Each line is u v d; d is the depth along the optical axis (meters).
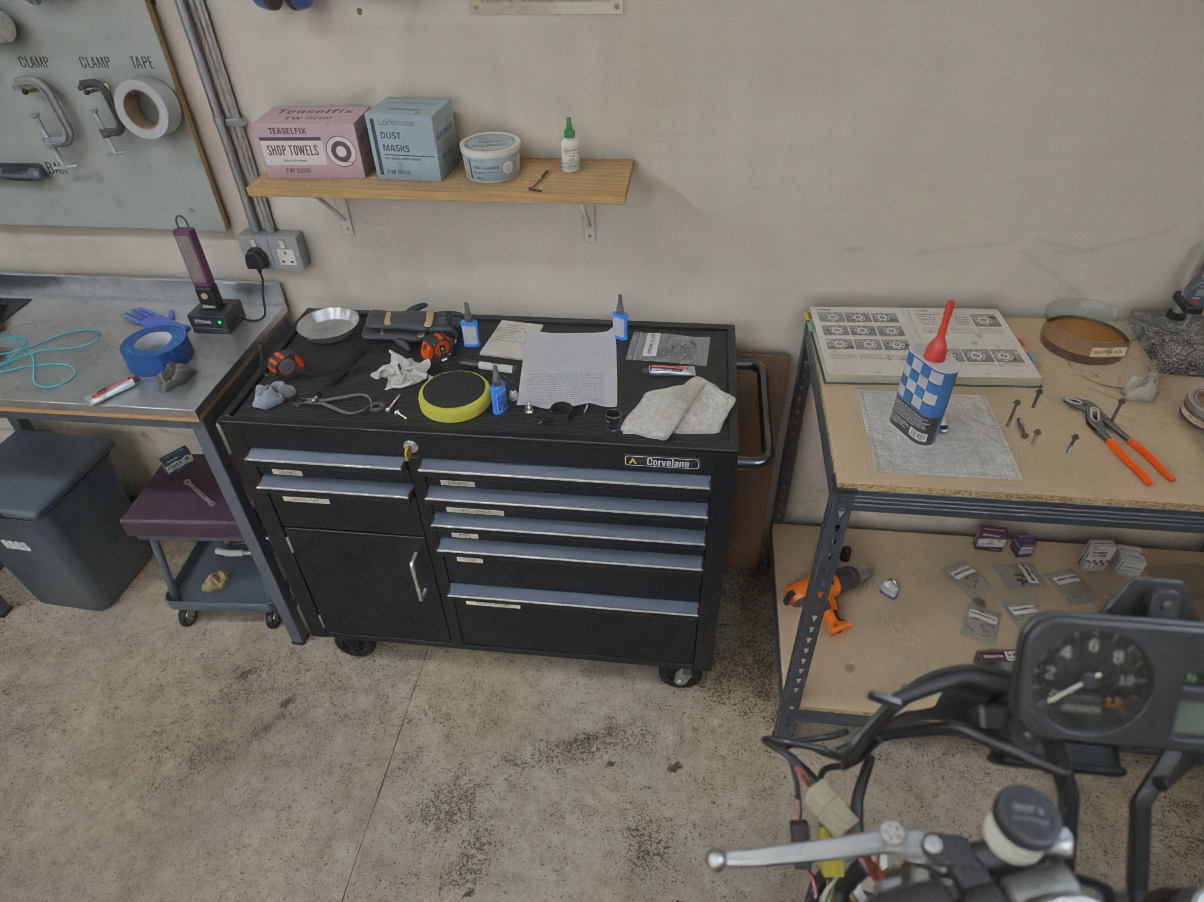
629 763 1.903
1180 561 2.101
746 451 2.087
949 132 1.530
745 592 2.300
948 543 2.174
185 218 1.825
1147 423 1.445
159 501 2.058
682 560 1.673
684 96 1.547
